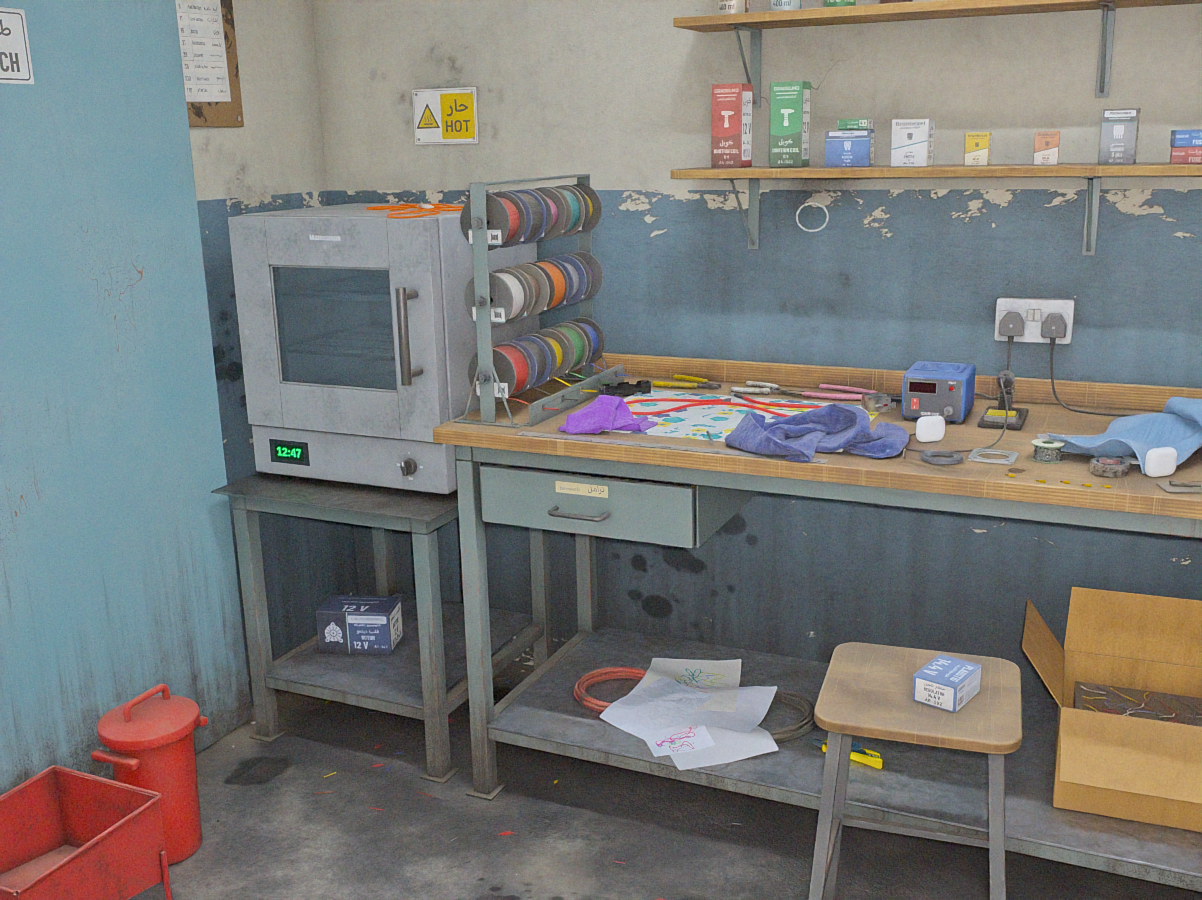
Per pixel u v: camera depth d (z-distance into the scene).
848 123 2.360
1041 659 2.166
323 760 2.710
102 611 2.436
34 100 2.183
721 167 2.479
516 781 2.604
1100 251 2.335
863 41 2.424
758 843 2.357
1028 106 2.326
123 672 2.503
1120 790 2.017
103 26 2.310
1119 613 2.296
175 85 2.491
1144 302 2.324
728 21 2.347
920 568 2.645
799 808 2.476
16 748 2.272
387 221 2.411
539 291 2.429
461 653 2.854
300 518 3.078
